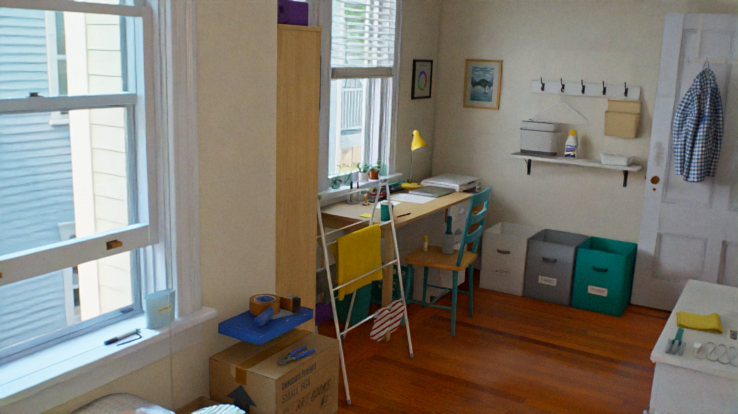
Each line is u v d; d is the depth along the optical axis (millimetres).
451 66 5492
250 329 2451
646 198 4771
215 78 2383
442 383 3667
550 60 5074
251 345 2600
